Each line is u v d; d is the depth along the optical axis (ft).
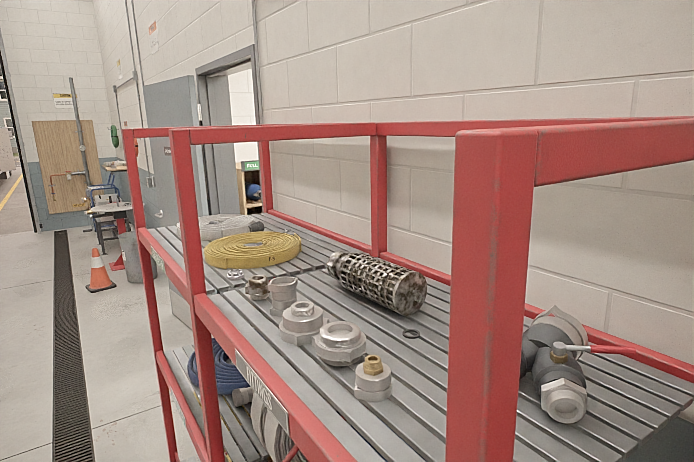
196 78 10.042
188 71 10.606
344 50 5.030
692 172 2.428
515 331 1.048
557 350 2.178
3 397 9.828
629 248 2.765
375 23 4.499
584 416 2.152
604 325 2.975
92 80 25.504
